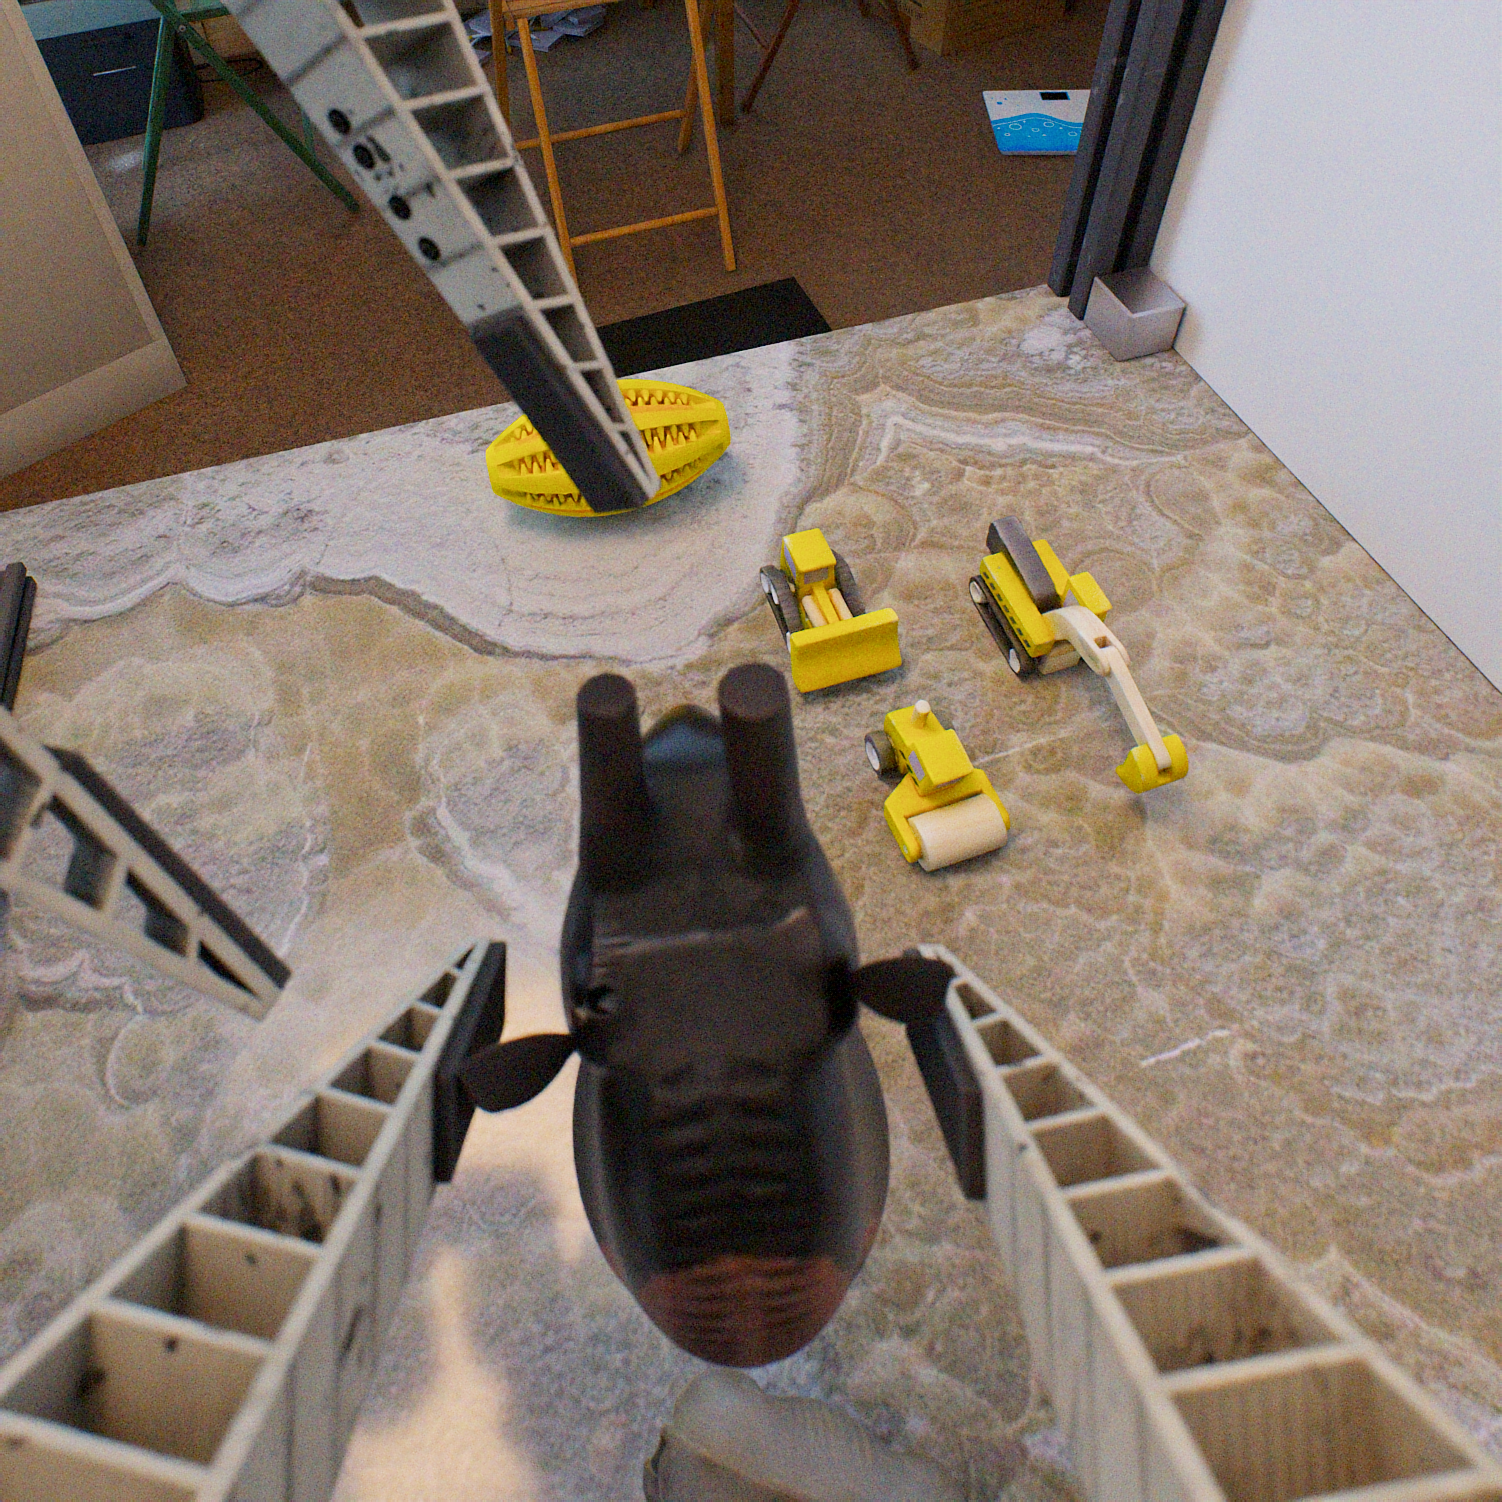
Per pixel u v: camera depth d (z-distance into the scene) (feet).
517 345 0.479
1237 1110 1.256
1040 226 7.155
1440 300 1.577
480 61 9.245
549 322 0.506
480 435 2.133
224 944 0.345
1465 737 1.567
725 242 6.894
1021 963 1.383
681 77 8.934
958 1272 1.165
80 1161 1.285
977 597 1.771
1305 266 1.813
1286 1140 1.233
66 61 8.218
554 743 1.643
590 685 0.443
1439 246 1.560
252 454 6.033
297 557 1.935
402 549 1.935
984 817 1.456
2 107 5.130
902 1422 1.083
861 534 1.900
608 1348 1.136
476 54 9.319
